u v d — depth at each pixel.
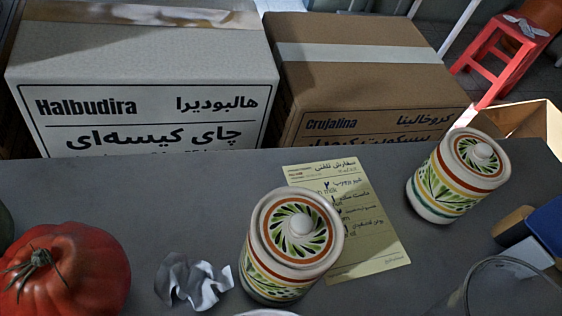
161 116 0.485
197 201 0.390
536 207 0.492
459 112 0.642
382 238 0.410
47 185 0.365
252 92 0.490
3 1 0.492
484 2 2.578
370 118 0.590
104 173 0.386
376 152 0.490
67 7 0.476
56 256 0.245
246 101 0.500
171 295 0.327
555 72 2.549
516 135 1.490
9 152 0.493
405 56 0.670
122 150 0.521
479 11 2.636
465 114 1.997
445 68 0.675
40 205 0.351
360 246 0.398
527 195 0.503
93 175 0.382
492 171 0.376
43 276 0.234
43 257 0.233
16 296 0.229
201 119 0.507
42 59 0.412
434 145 0.524
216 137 0.546
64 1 0.482
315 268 0.270
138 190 0.383
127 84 0.432
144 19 0.494
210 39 0.500
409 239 0.417
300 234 0.275
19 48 0.415
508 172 0.378
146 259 0.342
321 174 0.447
